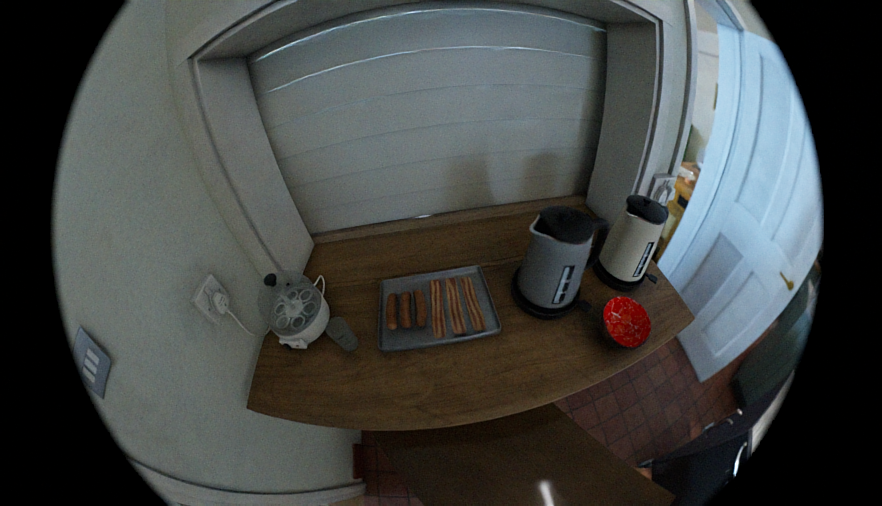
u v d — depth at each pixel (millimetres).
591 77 541
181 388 188
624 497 215
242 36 248
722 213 622
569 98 597
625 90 456
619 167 581
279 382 386
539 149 722
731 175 516
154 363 148
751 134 299
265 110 509
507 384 375
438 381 398
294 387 382
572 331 437
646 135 436
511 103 605
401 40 460
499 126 656
